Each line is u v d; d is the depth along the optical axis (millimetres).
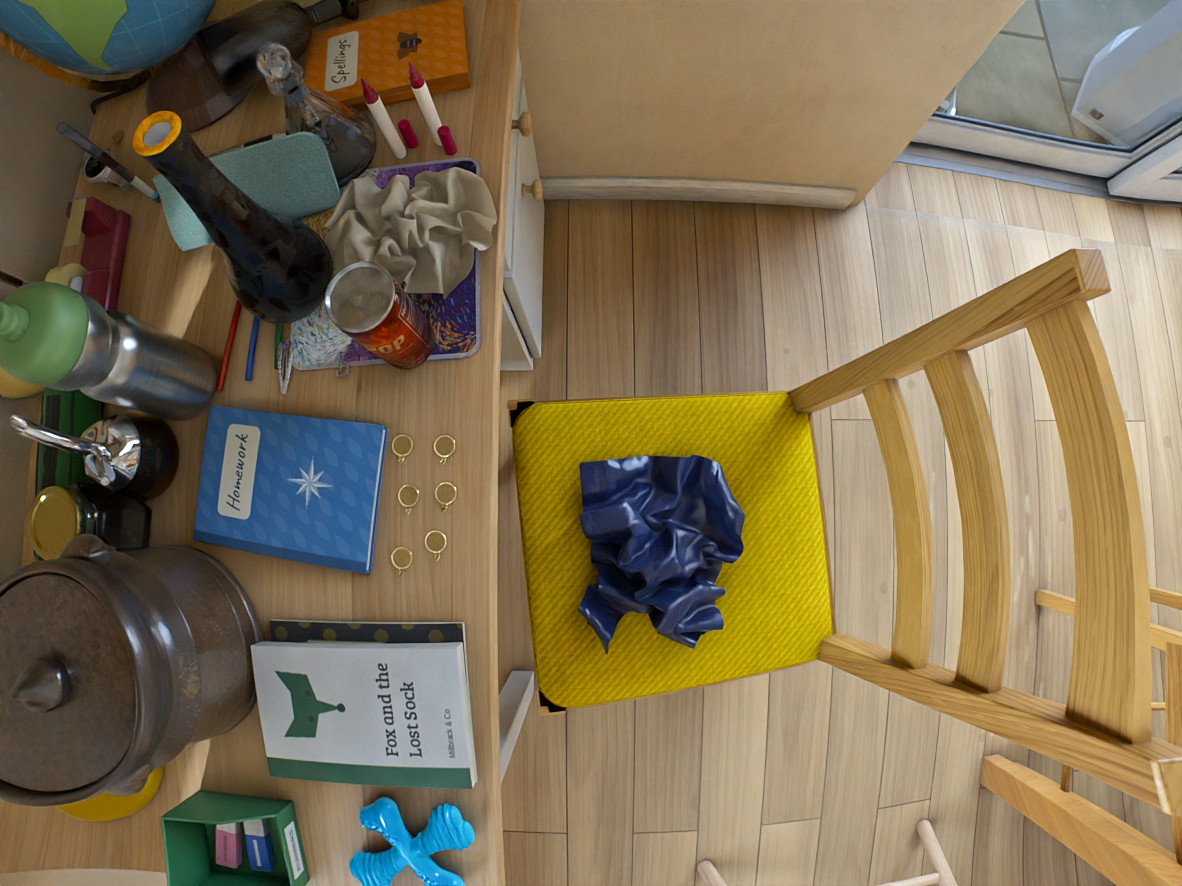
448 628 491
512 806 1154
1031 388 1269
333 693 462
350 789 477
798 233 1318
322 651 467
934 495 1238
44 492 409
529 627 1208
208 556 496
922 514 587
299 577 503
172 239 549
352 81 555
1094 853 809
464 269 510
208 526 495
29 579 339
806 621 768
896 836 1130
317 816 472
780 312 1293
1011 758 1149
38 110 545
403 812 474
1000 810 1131
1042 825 920
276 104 569
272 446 505
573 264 1309
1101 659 338
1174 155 1142
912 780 1150
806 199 1294
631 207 1327
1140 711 306
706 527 777
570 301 1298
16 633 334
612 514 728
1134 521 323
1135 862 748
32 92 538
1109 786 1133
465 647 493
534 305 1071
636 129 1081
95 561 380
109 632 335
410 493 512
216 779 475
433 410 523
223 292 540
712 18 775
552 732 1178
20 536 541
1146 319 1295
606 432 803
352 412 523
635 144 1132
